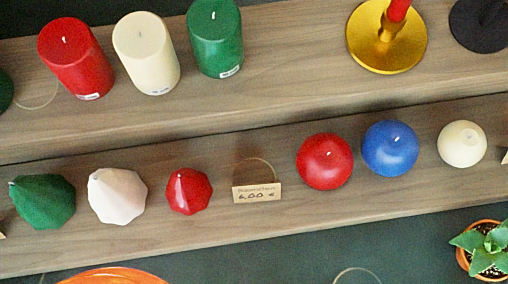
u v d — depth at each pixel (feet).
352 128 2.504
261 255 2.521
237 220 2.396
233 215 2.401
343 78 2.319
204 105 2.285
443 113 2.525
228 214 2.402
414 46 2.330
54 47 1.996
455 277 2.500
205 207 2.395
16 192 2.092
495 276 2.317
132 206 2.309
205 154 2.470
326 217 2.401
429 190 2.433
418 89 2.355
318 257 2.520
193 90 2.302
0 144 2.240
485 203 2.549
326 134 2.308
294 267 2.508
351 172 2.339
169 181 2.276
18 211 2.302
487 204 2.586
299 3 2.407
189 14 2.027
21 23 2.811
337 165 2.245
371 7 2.377
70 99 2.289
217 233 2.381
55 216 2.304
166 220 2.394
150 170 2.450
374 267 2.510
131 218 2.380
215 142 2.485
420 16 2.379
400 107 2.535
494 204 2.586
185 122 2.303
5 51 2.343
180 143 2.483
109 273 1.861
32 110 2.276
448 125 2.380
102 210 2.281
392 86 2.311
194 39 2.032
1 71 2.199
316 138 2.292
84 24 2.017
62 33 2.010
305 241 2.538
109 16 2.824
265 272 2.502
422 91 2.387
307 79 2.317
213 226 2.388
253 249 2.528
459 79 2.324
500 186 2.439
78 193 2.423
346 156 2.268
